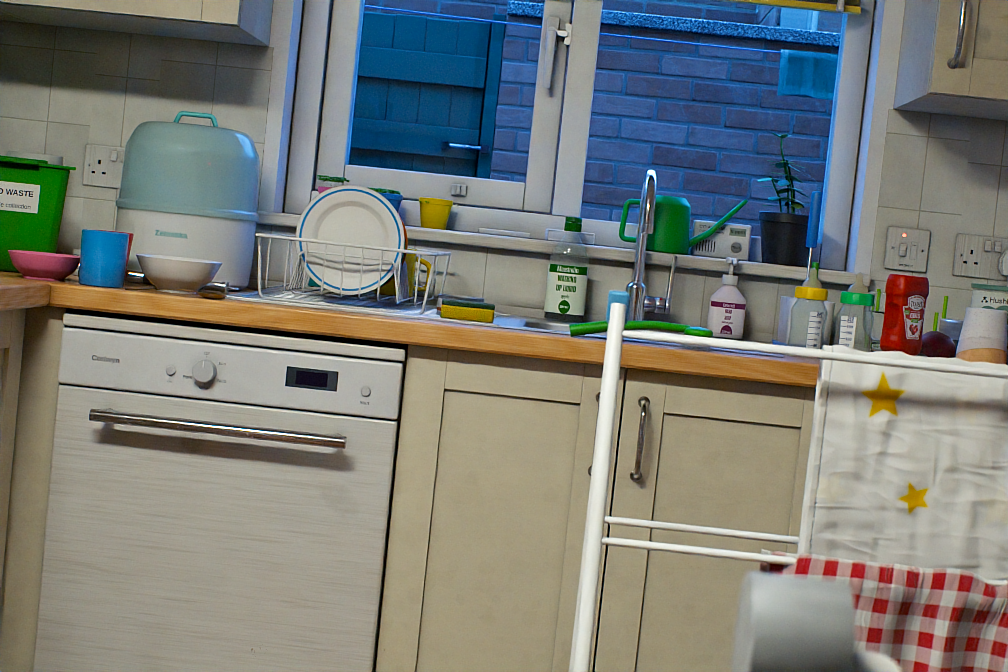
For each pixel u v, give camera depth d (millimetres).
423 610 2991
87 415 2970
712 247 3549
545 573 2978
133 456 2969
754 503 2954
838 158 3592
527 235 3533
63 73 3547
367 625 2964
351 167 3664
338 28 3651
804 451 2938
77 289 2944
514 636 2986
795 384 2897
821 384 1758
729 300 3417
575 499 2961
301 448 2955
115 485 2973
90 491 2976
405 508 2975
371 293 3539
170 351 2953
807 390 2932
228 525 2967
